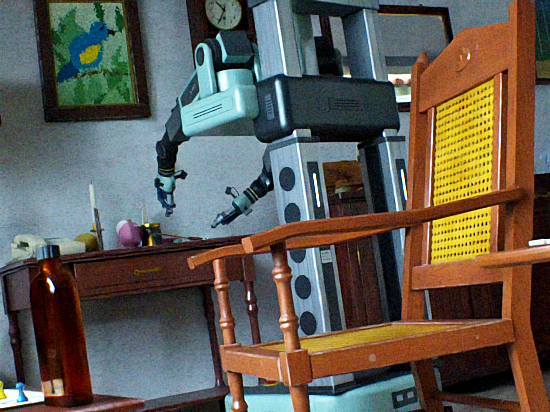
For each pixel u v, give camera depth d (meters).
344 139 2.744
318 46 2.932
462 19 4.563
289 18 2.566
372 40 2.774
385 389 2.497
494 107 1.918
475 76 2.011
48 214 3.421
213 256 2.125
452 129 2.134
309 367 1.635
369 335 1.978
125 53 3.650
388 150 2.722
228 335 2.110
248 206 3.448
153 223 3.265
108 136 3.580
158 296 3.586
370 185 2.778
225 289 2.120
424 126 2.295
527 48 1.835
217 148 3.802
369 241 3.571
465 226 2.017
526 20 1.842
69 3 3.564
